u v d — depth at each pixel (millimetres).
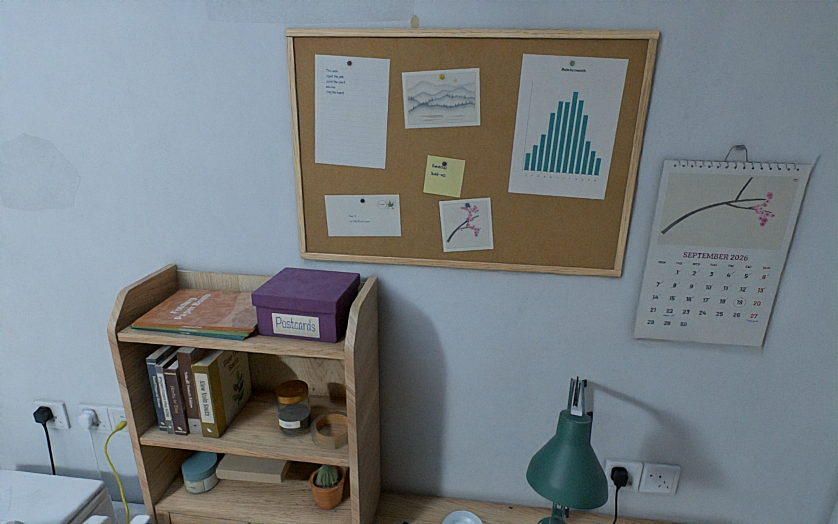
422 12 857
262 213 1019
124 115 985
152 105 971
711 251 919
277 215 1017
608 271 961
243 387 1081
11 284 1157
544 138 897
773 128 850
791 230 890
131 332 905
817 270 921
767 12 795
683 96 851
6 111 1013
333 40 885
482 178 935
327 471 1029
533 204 940
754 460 1071
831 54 804
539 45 847
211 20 904
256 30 901
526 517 1149
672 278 945
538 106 880
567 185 920
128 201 1048
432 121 911
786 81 824
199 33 915
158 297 1018
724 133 862
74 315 1165
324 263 1040
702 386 1028
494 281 1007
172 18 912
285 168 981
